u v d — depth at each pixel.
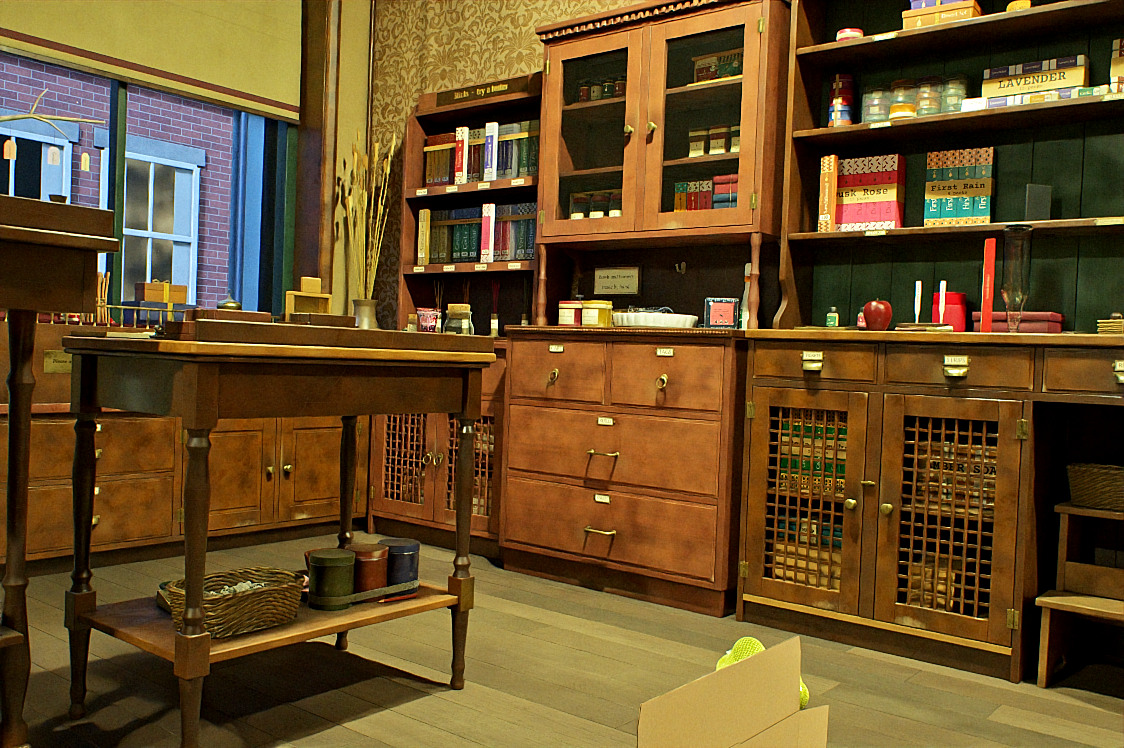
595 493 3.210
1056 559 2.685
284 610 1.924
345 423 2.468
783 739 1.173
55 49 3.616
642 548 3.095
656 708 0.957
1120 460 2.626
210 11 4.092
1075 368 2.352
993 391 2.469
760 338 2.858
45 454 3.081
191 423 1.688
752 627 2.855
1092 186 2.671
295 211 4.490
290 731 1.953
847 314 3.100
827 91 3.146
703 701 1.026
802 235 2.990
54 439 3.100
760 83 3.005
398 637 2.616
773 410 3.001
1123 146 2.626
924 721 2.146
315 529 3.954
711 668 2.458
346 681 2.256
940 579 2.628
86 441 1.956
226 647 1.773
